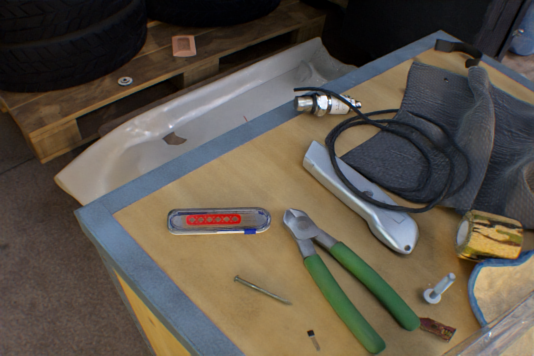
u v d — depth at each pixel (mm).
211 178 454
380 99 564
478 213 396
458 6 1271
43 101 1306
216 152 477
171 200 431
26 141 1379
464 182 446
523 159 484
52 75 1264
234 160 473
